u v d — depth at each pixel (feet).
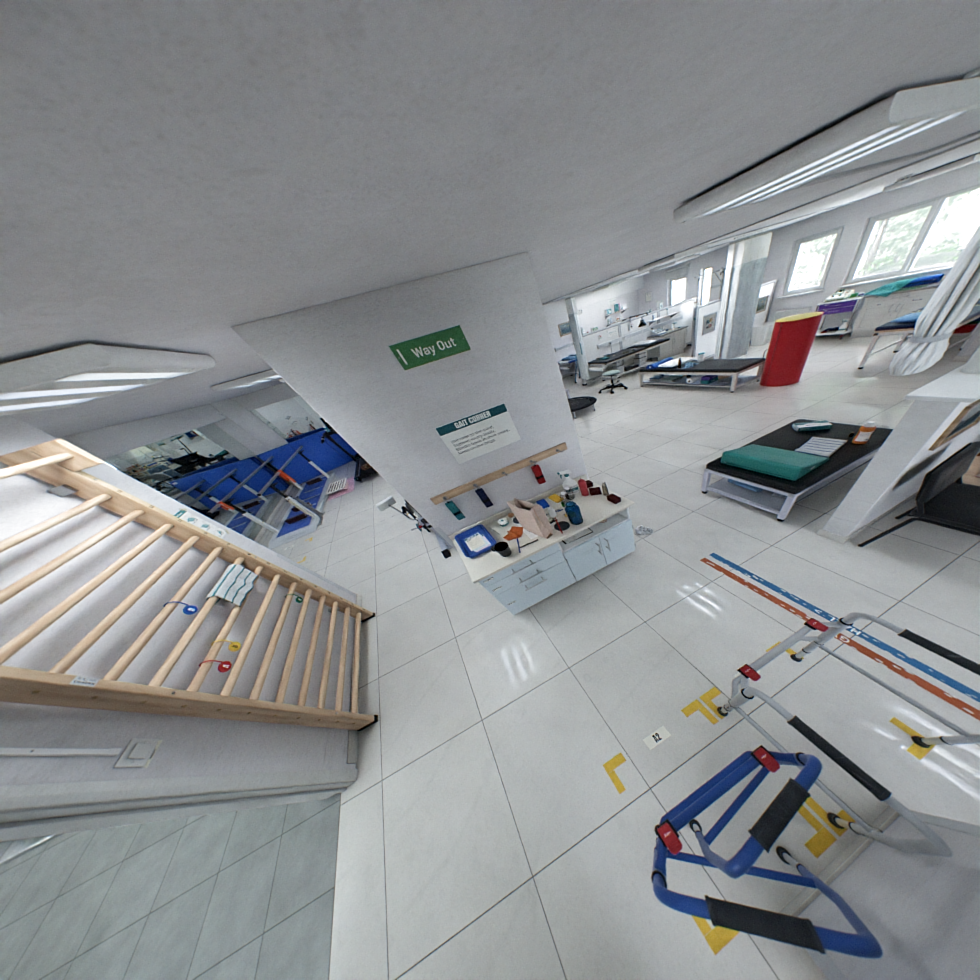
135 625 3.683
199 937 3.798
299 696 4.666
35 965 3.974
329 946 3.467
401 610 7.814
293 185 1.302
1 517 3.290
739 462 7.143
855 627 4.797
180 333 2.851
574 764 4.272
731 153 2.589
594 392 21.270
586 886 3.351
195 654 4.039
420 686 5.887
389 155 1.301
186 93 0.814
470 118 1.230
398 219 1.913
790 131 2.500
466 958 3.162
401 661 6.491
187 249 1.532
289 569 6.812
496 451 5.494
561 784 4.128
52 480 3.813
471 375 4.495
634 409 16.120
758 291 14.566
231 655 4.439
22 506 3.505
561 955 3.033
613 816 3.747
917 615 4.714
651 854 3.421
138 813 2.855
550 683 5.294
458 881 3.629
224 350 4.203
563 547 6.031
